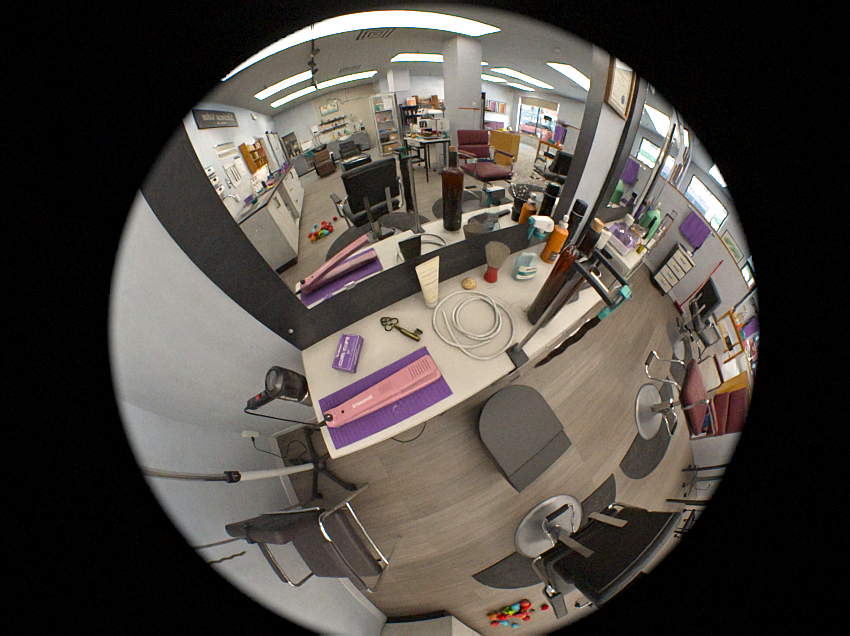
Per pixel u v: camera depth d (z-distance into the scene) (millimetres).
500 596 391
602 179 493
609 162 402
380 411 427
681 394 530
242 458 653
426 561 668
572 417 1097
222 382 407
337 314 483
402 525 831
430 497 936
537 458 690
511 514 824
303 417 1038
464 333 501
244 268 236
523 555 617
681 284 1260
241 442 725
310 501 845
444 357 485
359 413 381
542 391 1215
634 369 1177
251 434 789
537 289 570
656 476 604
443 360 482
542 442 702
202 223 121
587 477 851
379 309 559
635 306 1492
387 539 767
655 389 1018
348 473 1010
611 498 685
